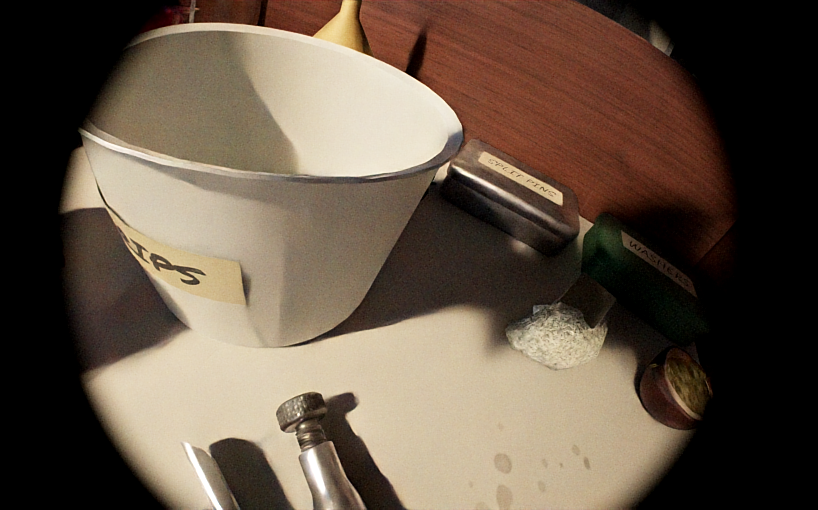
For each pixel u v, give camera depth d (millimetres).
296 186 59
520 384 146
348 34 230
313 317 109
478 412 129
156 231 66
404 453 109
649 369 145
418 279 175
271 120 156
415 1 281
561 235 218
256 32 127
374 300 154
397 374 130
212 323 100
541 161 306
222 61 126
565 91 263
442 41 290
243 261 73
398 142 143
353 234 79
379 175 67
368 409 116
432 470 107
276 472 92
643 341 201
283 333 110
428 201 238
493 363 150
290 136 164
